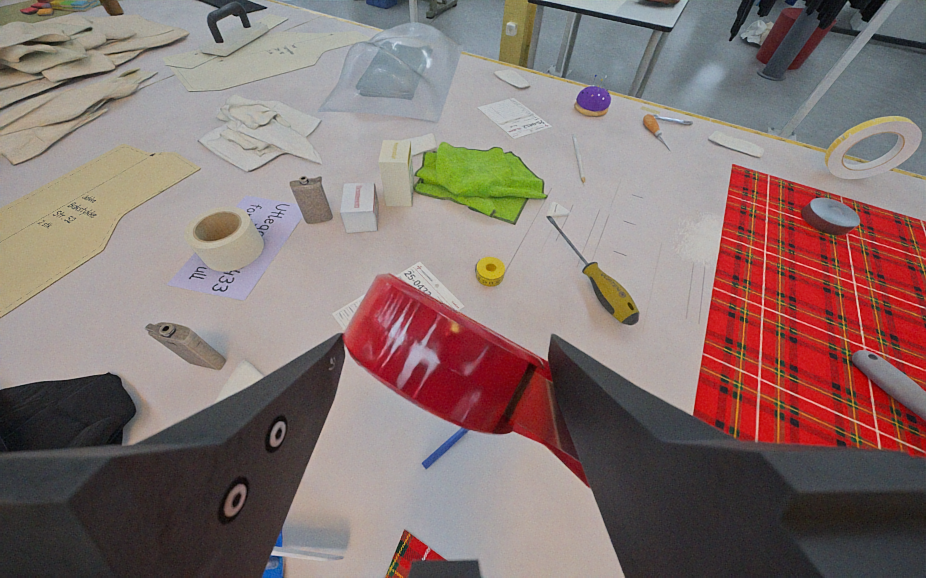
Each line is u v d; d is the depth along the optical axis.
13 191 0.606
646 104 0.872
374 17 3.672
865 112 2.792
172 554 0.058
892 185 0.705
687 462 0.064
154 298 0.487
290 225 0.578
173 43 0.990
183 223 0.575
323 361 0.104
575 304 0.506
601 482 0.092
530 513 0.352
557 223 0.606
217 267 0.510
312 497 0.354
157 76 0.871
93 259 0.524
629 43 3.487
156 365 0.430
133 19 1.044
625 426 0.081
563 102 0.864
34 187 0.614
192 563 0.062
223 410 0.077
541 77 0.942
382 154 0.556
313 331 0.465
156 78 0.865
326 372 0.107
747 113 2.715
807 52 3.117
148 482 0.053
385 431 0.394
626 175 0.694
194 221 0.507
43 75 0.820
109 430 0.357
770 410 0.422
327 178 0.657
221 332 0.460
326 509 0.349
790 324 0.496
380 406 0.410
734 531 0.055
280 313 0.480
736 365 0.456
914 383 0.420
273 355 0.443
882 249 0.593
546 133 0.776
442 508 0.352
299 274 0.521
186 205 0.600
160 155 0.678
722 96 2.871
